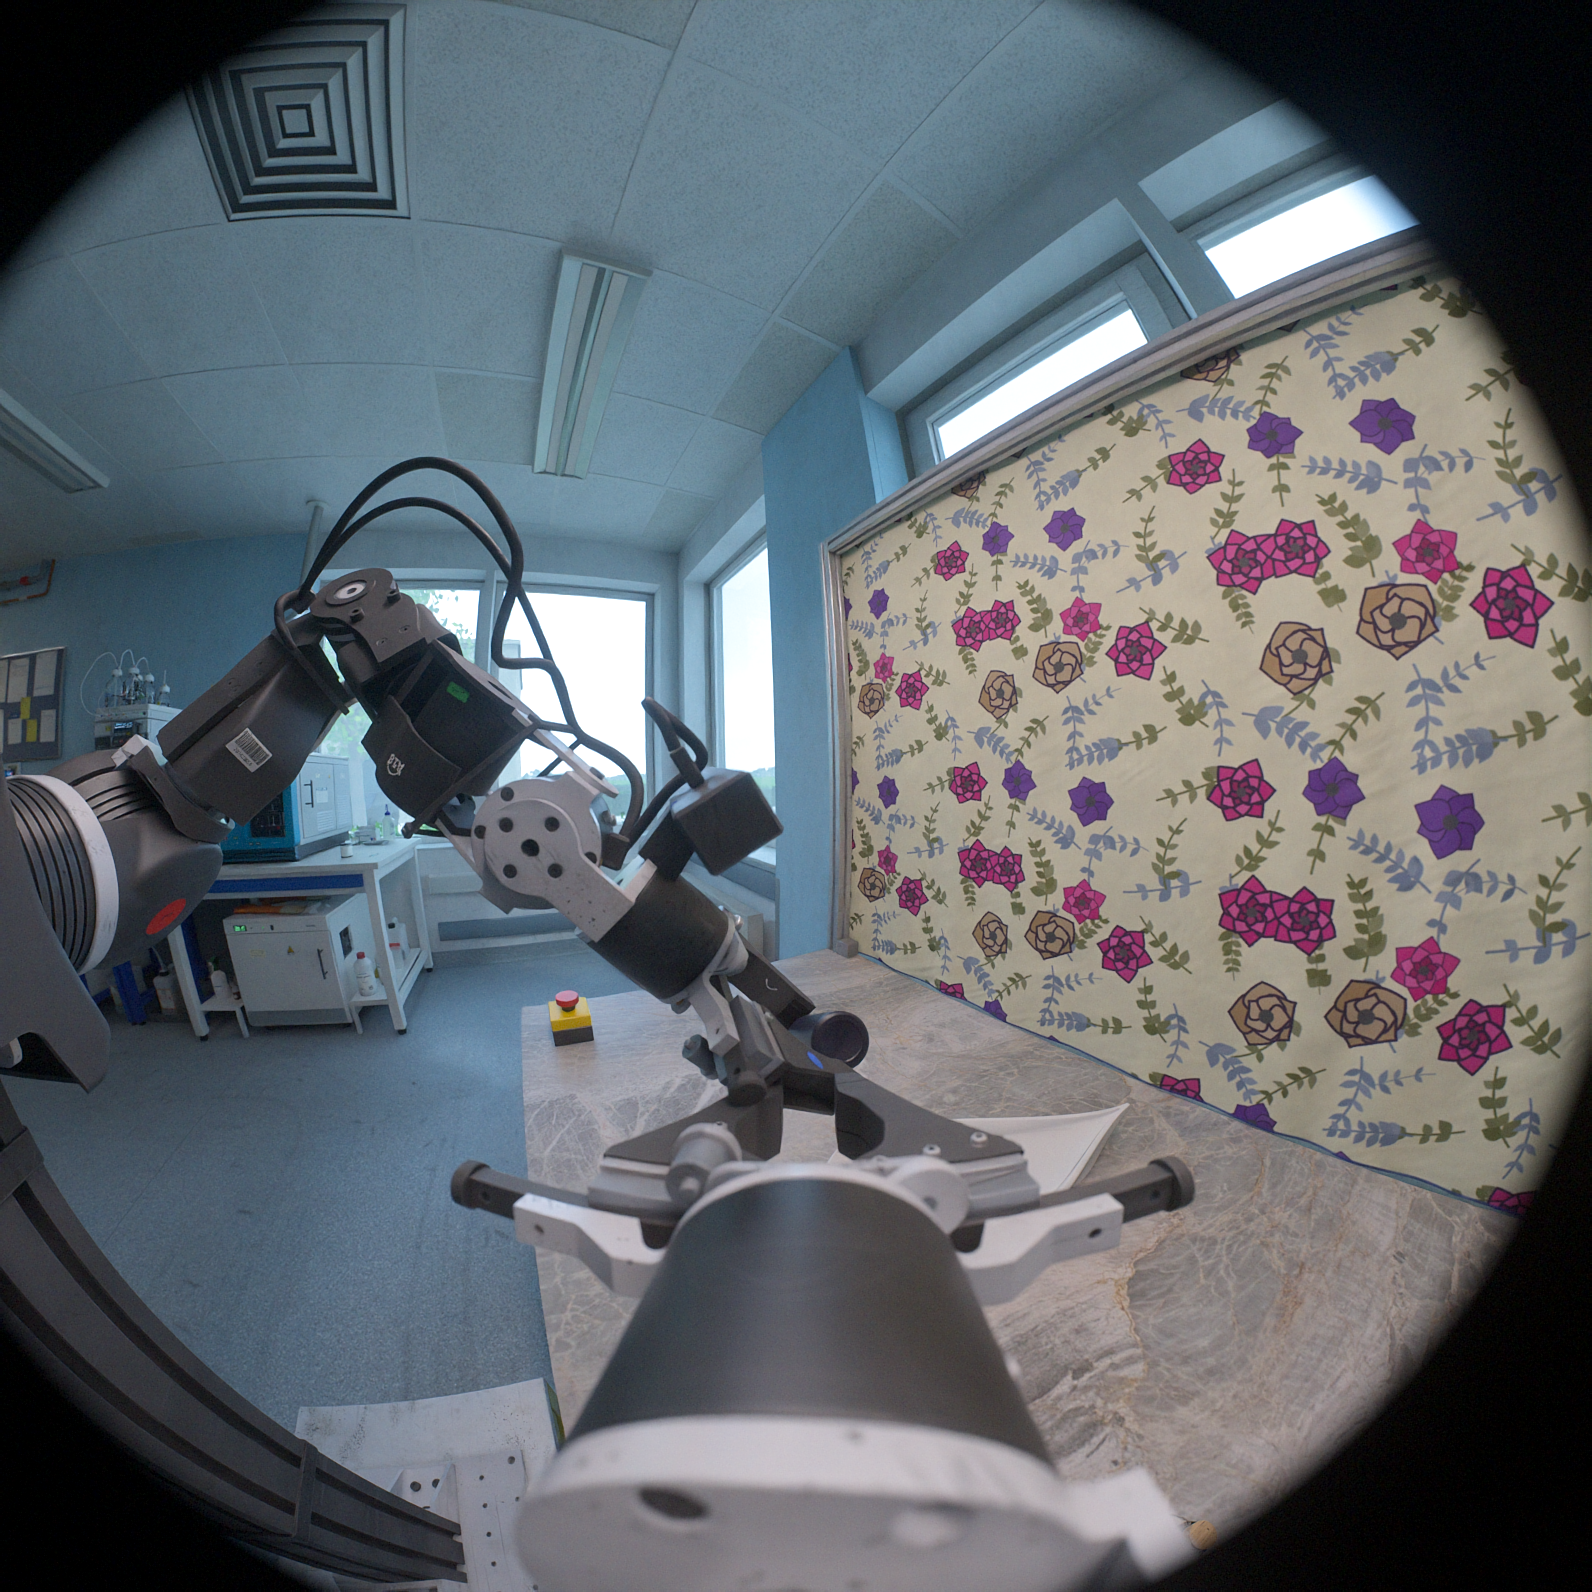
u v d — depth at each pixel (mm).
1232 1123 267
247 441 988
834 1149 407
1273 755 286
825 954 1000
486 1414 184
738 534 2203
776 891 1829
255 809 179
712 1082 548
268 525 1578
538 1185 78
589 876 164
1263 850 299
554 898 162
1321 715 232
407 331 833
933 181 463
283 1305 353
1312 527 200
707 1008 163
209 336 490
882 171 463
